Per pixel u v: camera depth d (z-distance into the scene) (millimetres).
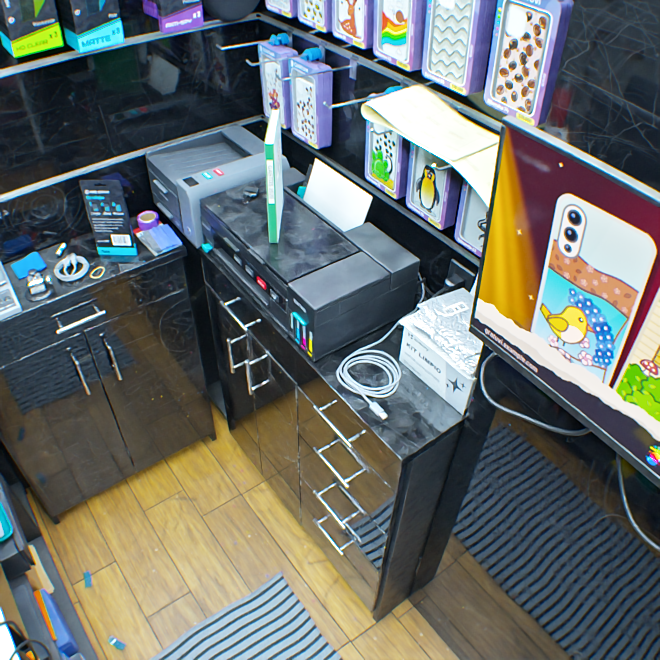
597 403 708
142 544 1805
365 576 1501
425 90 1063
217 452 2069
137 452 1854
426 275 1356
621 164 629
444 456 1158
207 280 1557
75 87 1294
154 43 1348
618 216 558
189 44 1404
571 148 573
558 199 612
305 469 1532
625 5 543
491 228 722
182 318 1648
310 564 1784
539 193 630
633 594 886
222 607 1674
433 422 1095
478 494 1154
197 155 1526
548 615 1116
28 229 1424
